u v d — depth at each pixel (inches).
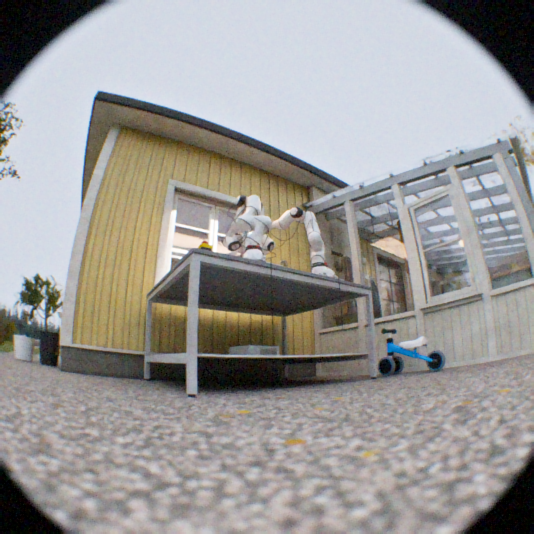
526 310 61.74
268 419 31.90
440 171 96.32
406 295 220.79
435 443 15.02
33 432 13.95
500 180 95.08
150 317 97.51
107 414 27.10
